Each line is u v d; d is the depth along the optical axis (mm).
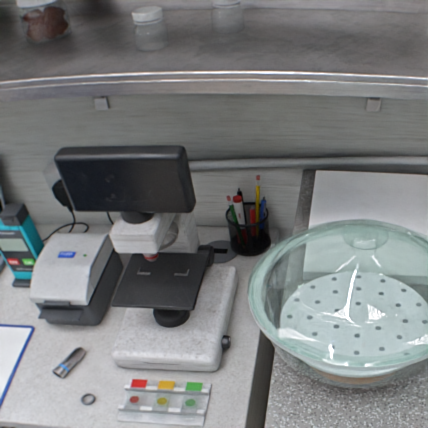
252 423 1062
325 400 750
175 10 822
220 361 997
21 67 676
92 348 1002
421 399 757
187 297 893
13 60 695
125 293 893
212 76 657
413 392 765
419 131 1033
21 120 998
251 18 791
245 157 1089
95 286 1000
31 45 733
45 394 929
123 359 940
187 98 975
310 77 659
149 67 662
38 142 1045
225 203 1191
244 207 1151
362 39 739
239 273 1147
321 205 996
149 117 1007
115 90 668
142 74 651
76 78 650
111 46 716
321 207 992
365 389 765
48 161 1087
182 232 929
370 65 676
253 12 812
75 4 799
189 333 969
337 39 735
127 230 770
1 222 974
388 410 744
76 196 735
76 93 669
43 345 1000
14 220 954
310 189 1062
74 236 1025
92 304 991
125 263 1154
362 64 677
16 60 695
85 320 1012
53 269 969
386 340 735
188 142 1058
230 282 1060
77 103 974
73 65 672
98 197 737
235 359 1002
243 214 1136
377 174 1068
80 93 669
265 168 1112
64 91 665
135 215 765
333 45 719
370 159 1063
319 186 1034
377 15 816
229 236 1222
